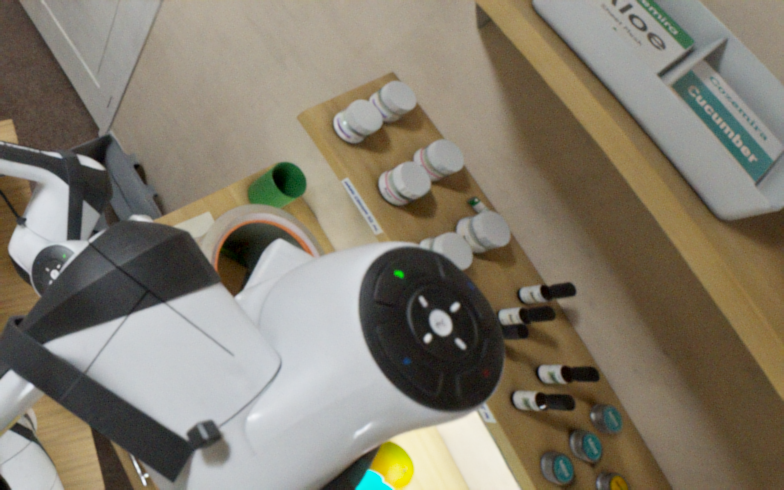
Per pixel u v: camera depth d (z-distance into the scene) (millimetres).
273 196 918
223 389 184
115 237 223
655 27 322
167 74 1346
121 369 204
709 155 265
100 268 211
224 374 186
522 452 485
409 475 730
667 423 452
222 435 179
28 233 566
